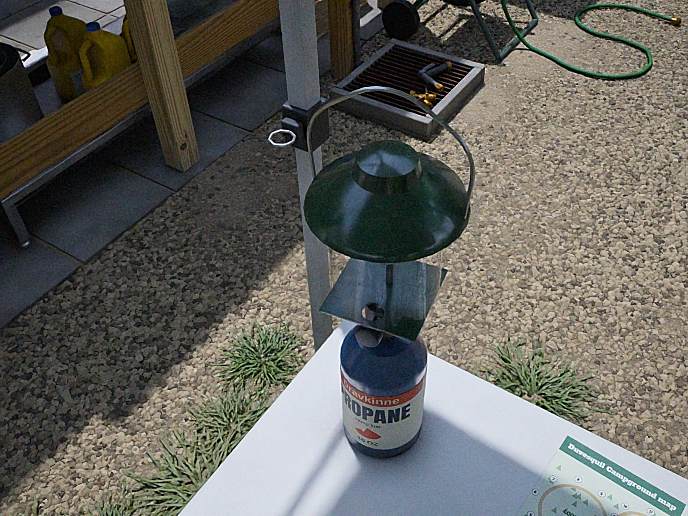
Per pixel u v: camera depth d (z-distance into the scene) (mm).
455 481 816
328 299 685
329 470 830
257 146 2554
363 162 571
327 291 1109
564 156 2462
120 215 2300
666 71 2847
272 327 1946
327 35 3135
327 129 894
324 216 582
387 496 805
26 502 1603
